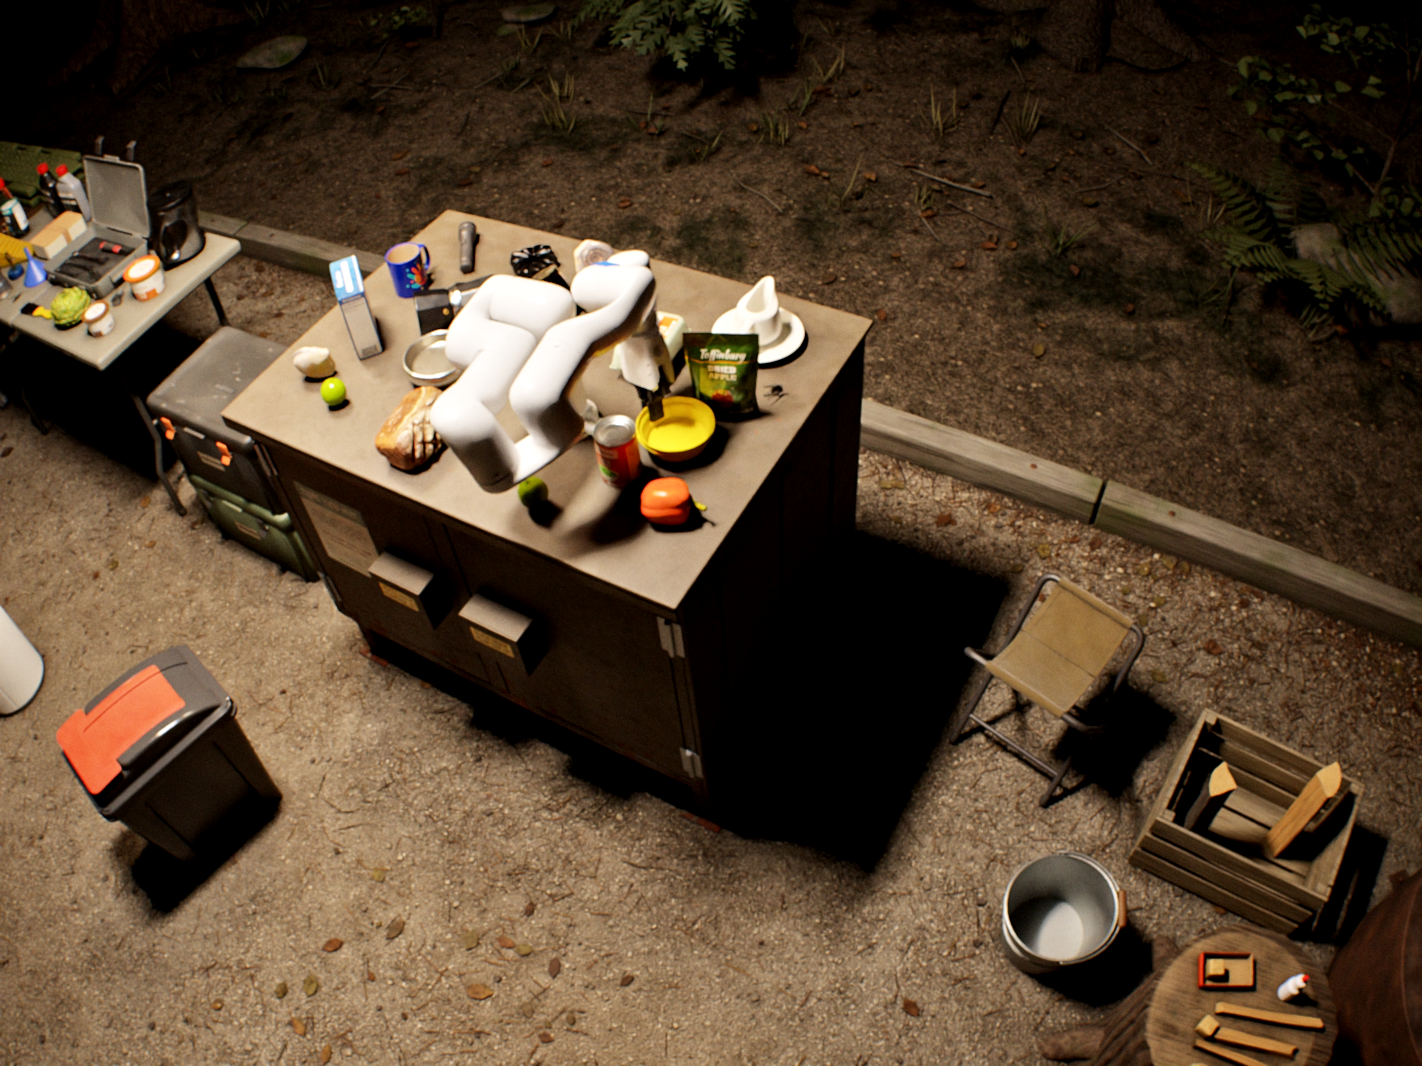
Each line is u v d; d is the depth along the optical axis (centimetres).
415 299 211.1
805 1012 216.0
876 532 302.7
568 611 200.1
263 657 285.7
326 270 400.2
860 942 225.9
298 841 248.0
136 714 214.9
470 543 200.6
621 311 168.6
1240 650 267.7
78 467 343.6
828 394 209.4
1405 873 218.1
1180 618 276.2
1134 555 291.4
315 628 291.5
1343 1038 182.1
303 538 245.4
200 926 232.0
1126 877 229.7
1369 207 358.5
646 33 407.3
